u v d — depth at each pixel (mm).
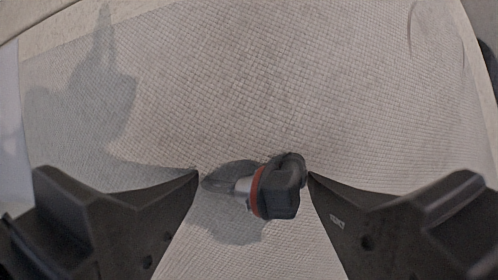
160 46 112
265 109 94
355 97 93
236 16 120
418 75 92
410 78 92
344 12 118
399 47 104
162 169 76
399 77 94
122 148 80
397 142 73
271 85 100
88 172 66
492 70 237
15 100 78
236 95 98
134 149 81
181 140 86
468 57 88
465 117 63
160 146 83
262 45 111
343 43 109
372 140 78
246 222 59
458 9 112
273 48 110
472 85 74
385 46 105
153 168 76
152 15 122
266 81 101
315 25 115
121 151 79
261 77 103
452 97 76
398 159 67
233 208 65
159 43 113
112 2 128
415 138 71
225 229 56
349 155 76
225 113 94
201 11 122
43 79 95
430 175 50
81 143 76
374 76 97
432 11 114
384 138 77
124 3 127
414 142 69
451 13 111
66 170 61
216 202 67
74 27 118
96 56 108
